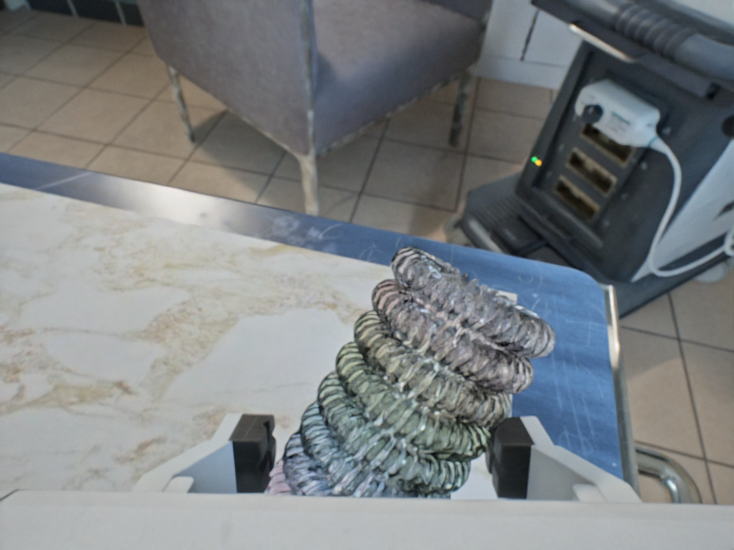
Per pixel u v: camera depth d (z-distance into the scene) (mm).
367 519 87
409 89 1175
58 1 2111
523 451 125
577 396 222
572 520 86
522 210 1121
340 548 81
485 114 1728
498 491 128
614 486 106
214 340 235
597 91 841
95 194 302
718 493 908
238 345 234
